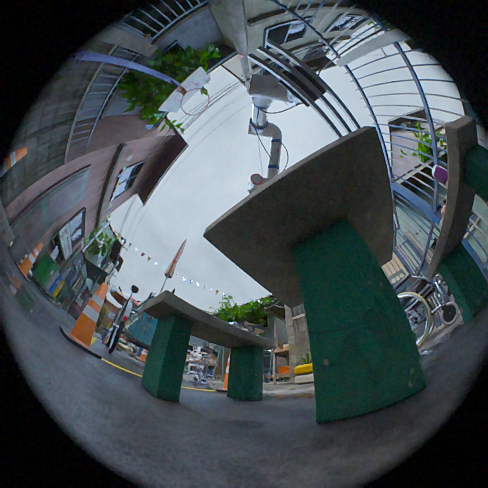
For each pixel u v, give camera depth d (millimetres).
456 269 220
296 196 503
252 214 559
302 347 2417
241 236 628
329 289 411
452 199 156
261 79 345
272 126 759
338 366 249
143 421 92
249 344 819
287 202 521
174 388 343
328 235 543
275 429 169
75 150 879
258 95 419
